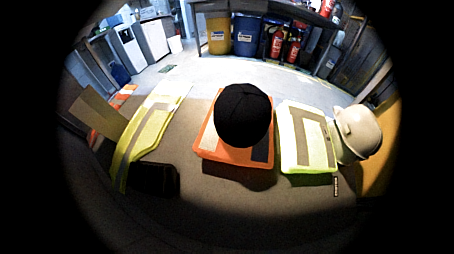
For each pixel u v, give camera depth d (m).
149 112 0.400
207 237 0.161
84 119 0.132
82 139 0.277
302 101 0.731
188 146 0.321
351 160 0.184
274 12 0.825
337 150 0.240
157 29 1.030
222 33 0.995
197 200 0.226
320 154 0.227
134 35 0.809
